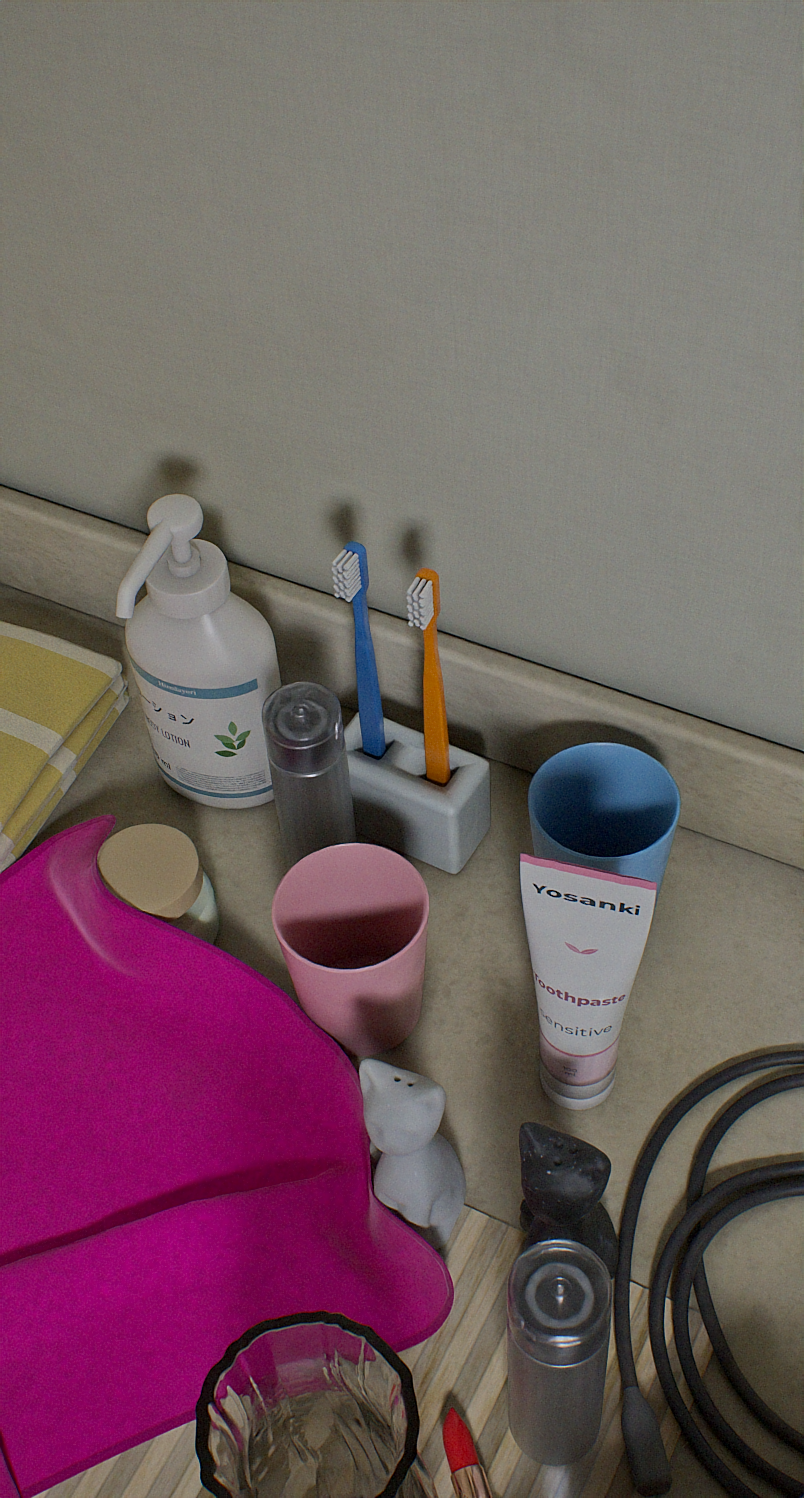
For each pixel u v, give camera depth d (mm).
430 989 838
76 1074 815
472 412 779
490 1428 696
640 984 833
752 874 872
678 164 639
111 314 850
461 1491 667
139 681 869
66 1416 708
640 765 824
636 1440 676
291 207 745
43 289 861
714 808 867
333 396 815
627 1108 789
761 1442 688
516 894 873
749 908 859
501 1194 765
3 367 921
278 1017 816
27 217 829
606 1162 648
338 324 780
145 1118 797
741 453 721
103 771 943
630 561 798
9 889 886
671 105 624
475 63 650
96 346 872
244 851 901
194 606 814
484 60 648
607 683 867
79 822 920
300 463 861
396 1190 712
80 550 977
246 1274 743
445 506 832
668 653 830
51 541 984
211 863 897
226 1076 810
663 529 774
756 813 854
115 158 774
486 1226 754
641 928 695
